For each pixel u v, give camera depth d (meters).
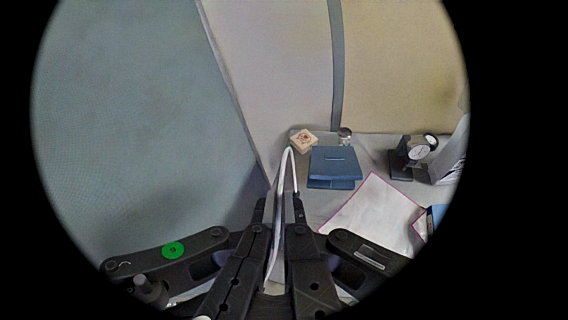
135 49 0.204
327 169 0.257
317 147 0.339
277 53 0.367
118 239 0.142
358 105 0.349
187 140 0.325
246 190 0.588
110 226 0.138
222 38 0.401
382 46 0.233
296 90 0.412
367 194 0.241
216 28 0.386
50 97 0.084
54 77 0.087
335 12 0.242
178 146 0.302
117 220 0.154
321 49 0.311
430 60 0.175
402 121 0.298
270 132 0.574
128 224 0.170
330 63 0.321
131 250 0.155
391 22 0.191
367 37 0.241
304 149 0.395
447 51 0.133
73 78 0.115
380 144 0.327
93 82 0.145
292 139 0.433
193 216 0.322
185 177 0.314
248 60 0.416
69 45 0.100
